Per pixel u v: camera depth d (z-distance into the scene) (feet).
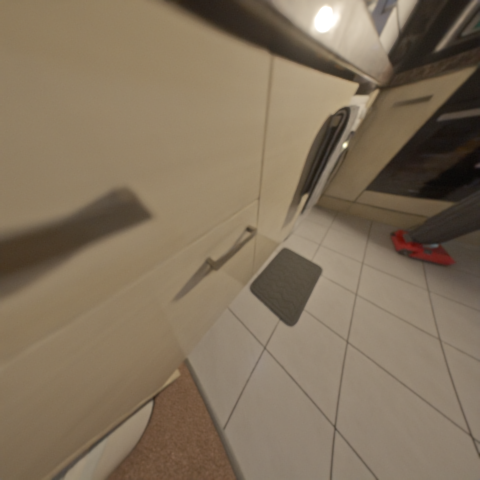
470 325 2.077
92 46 0.214
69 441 0.677
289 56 0.560
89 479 1.018
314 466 1.331
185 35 0.276
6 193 0.219
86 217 0.227
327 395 1.602
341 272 2.774
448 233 2.493
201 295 0.974
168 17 0.253
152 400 1.615
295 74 0.564
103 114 0.243
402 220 3.566
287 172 1.044
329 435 1.430
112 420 0.909
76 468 0.980
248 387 1.670
